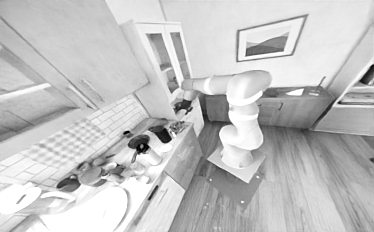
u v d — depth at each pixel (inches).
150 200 29.31
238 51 60.38
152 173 31.13
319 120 62.10
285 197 45.72
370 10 39.06
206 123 94.98
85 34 22.50
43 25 17.92
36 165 27.92
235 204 46.86
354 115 53.80
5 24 15.19
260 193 48.36
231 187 51.89
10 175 24.85
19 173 25.92
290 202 44.19
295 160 56.89
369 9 38.98
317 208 41.46
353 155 53.83
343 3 39.81
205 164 64.24
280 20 47.30
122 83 30.30
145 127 50.76
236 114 23.11
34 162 27.59
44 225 25.31
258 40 54.58
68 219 25.52
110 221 23.52
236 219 43.06
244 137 25.00
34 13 17.07
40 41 17.85
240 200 47.30
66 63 20.65
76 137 31.49
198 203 49.53
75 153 31.69
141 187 28.47
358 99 50.20
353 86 47.64
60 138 29.17
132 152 39.27
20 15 16.08
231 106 22.62
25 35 16.62
